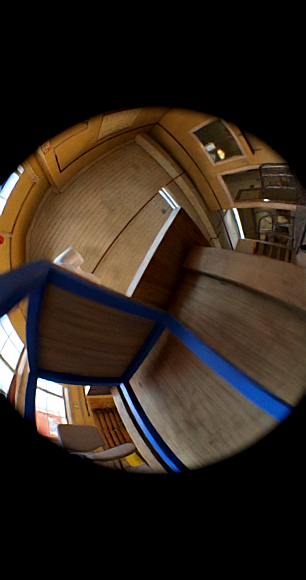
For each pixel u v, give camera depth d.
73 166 0.930
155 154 1.658
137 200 2.191
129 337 0.295
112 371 0.309
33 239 1.324
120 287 2.775
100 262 2.319
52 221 1.441
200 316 0.310
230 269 0.250
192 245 0.397
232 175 3.200
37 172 0.485
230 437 0.078
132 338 0.302
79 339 0.219
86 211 1.754
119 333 0.274
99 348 0.256
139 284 0.339
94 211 1.840
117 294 0.233
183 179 2.199
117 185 1.817
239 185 2.588
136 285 0.335
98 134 0.543
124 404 0.332
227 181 3.286
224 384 0.180
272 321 0.159
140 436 0.197
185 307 0.362
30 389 0.093
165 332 0.384
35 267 0.096
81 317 0.209
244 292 0.234
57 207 1.380
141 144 1.405
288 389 0.063
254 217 4.457
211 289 0.313
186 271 0.414
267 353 0.142
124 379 0.319
